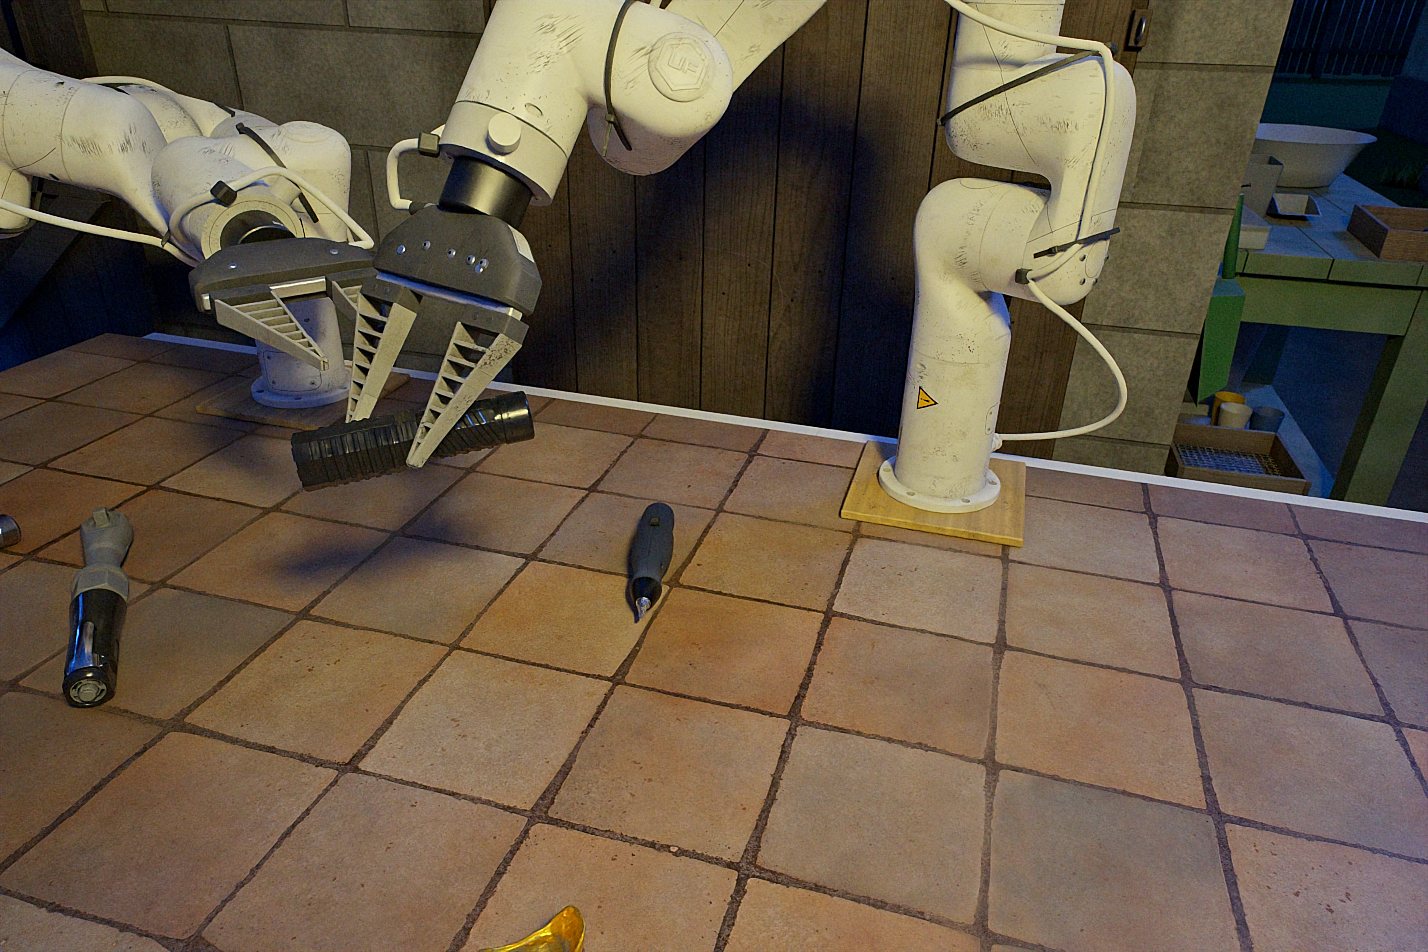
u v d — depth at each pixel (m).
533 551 0.917
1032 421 1.704
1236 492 1.067
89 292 1.961
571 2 0.582
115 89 0.995
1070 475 1.087
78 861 0.594
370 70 1.759
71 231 1.875
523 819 0.629
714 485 1.044
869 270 1.661
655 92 0.589
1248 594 0.884
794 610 0.842
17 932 0.552
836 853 0.611
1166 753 0.699
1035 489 1.055
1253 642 0.820
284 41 1.777
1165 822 0.642
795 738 0.701
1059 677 0.771
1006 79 0.808
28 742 0.682
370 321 0.636
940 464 0.975
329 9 1.729
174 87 1.874
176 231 0.771
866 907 0.576
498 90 0.576
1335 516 1.018
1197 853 0.620
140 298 1.917
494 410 0.605
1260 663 0.795
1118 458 1.719
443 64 1.719
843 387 1.767
